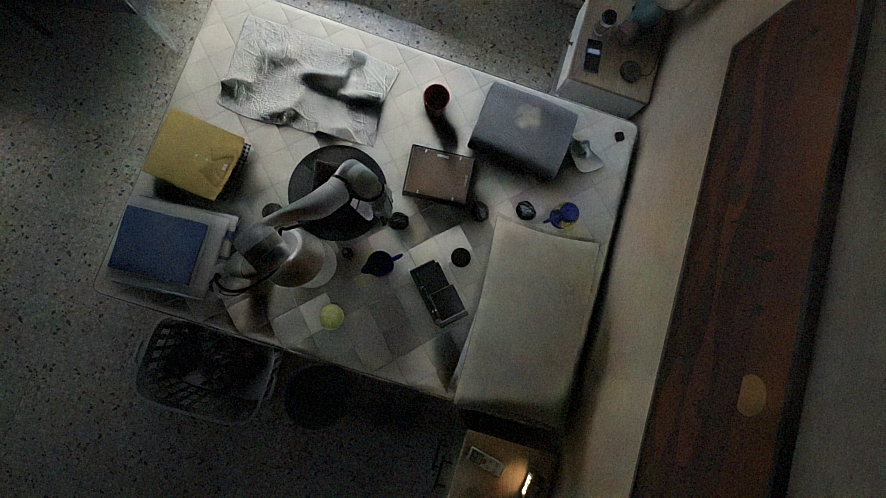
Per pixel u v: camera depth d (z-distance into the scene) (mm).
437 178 1590
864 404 661
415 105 1665
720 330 970
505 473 1575
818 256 789
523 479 1579
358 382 2083
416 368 1555
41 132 2081
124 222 1381
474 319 1530
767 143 1007
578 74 1780
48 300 2000
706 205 1164
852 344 706
